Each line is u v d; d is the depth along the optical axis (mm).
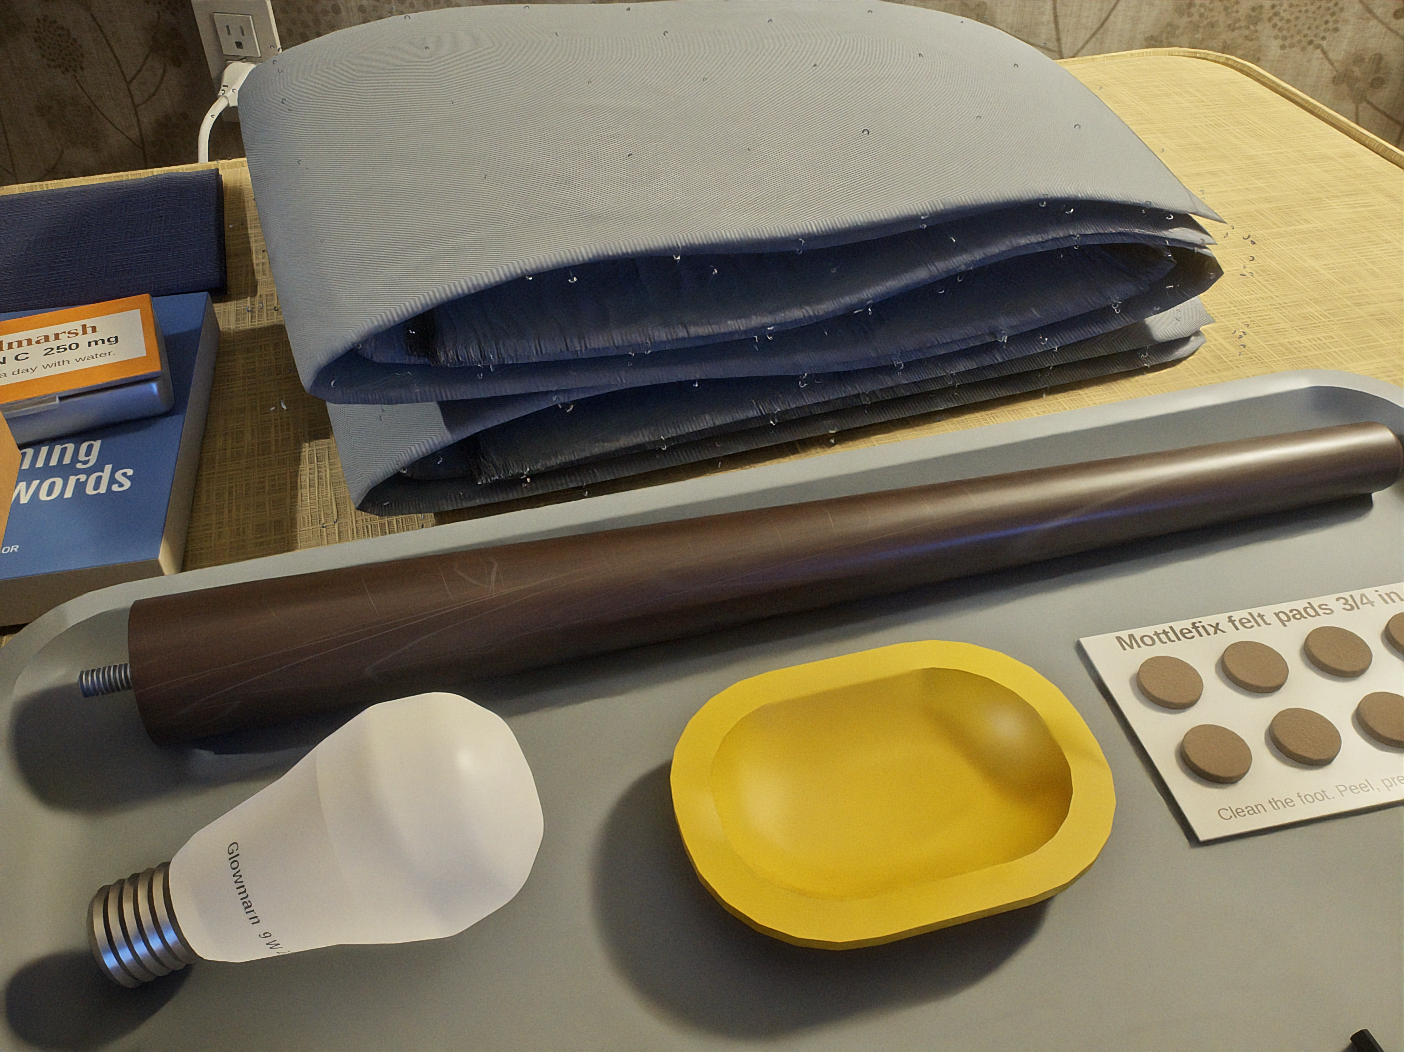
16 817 331
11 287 572
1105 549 424
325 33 1040
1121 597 407
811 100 482
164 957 296
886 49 520
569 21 538
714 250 434
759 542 377
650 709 373
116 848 339
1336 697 373
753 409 466
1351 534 429
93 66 1107
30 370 452
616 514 409
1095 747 339
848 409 490
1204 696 374
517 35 515
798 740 353
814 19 545
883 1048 298
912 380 482
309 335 405
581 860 335
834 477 424
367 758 289
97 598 381
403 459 430
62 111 1144
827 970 312
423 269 404
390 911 287
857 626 398
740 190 438
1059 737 342
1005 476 405
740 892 307
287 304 423
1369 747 360
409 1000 307
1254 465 416
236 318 564
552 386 431
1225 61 805
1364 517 435
